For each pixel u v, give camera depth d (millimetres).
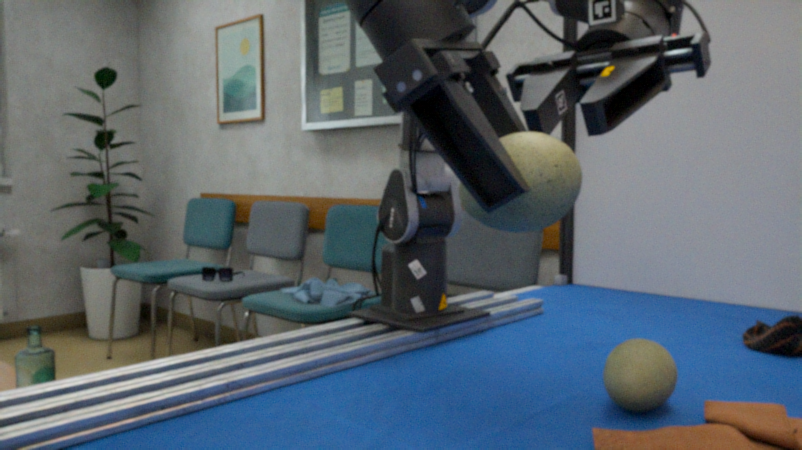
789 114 952
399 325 775
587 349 757
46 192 3907
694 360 711
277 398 592
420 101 347
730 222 1017
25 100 3798
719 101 1018
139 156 4311
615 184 1145
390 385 628
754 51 980
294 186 3212
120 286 3760
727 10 1003
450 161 343
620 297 1077
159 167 4157
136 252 3703
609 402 580
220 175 3668
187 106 3876
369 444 491
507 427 523
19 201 3803
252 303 2448
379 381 640
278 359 676
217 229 3449
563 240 1203
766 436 474
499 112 416
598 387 621
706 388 618
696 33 455
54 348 3598
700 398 590
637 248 1124
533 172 359
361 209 2698
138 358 3405
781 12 952
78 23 3989
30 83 3813
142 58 4236
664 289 1095
